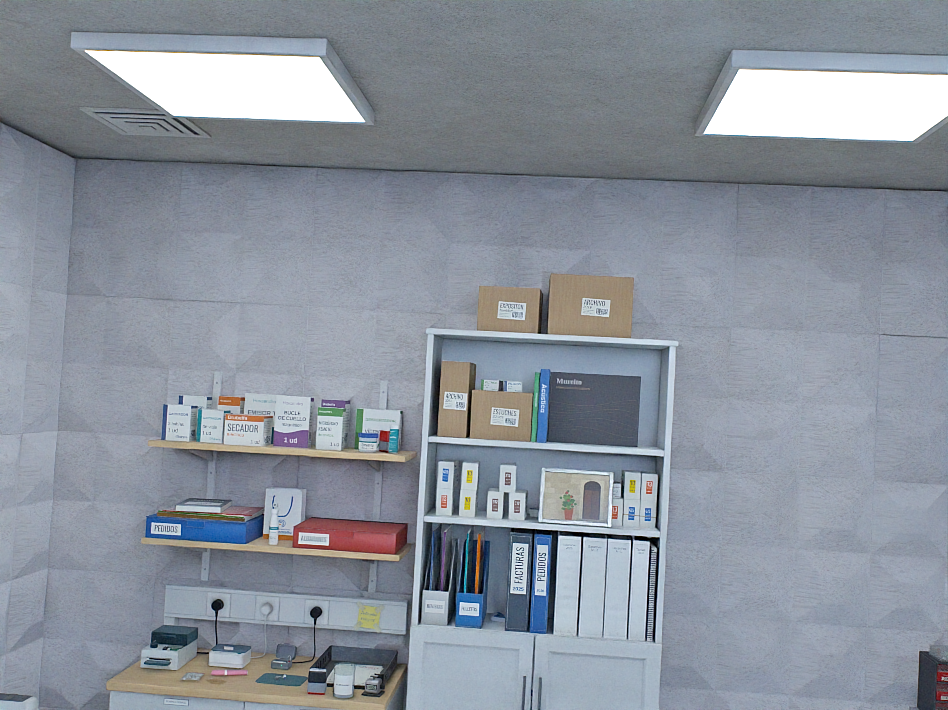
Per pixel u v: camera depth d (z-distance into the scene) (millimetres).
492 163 3459
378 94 2711
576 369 3518
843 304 3461
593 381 3382
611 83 2504
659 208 3551
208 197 3654
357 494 3595
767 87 2352
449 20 2137
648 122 2838
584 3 2003
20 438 3437
